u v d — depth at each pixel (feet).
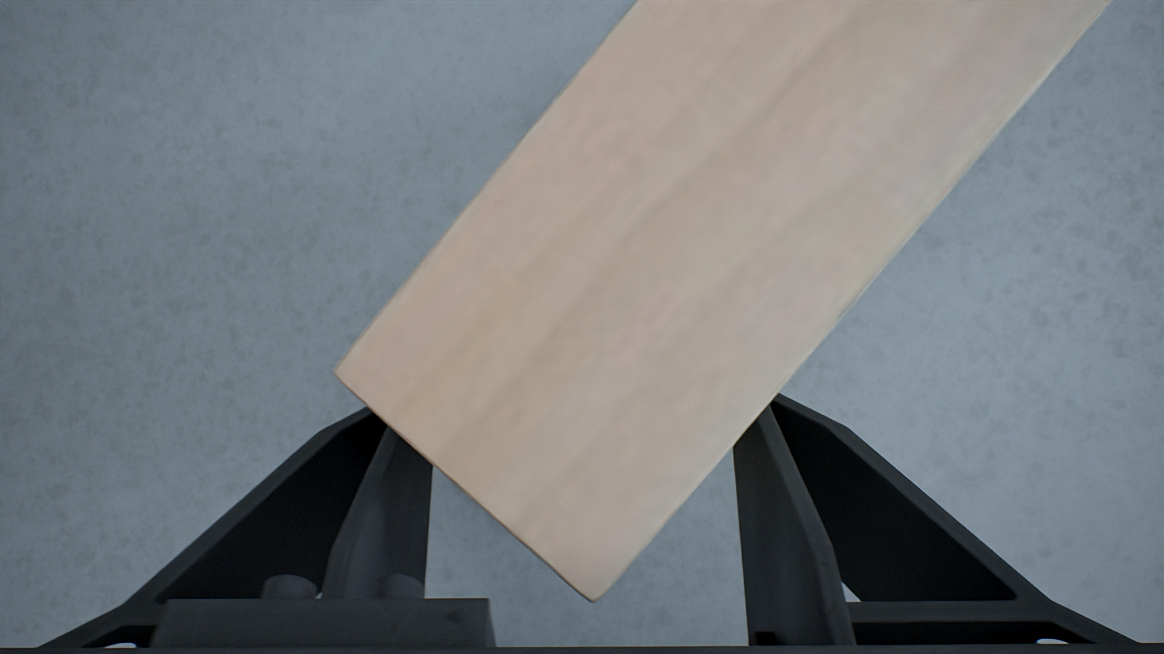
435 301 0.313
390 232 0.747
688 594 0.711
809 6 0.301
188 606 0.206
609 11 0.731
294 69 0.760
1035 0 0.293
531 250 0.309
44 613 0.773
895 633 0.305
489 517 0.731
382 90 0.751
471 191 0.740
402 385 0.313
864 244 0.297
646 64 0.307
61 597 0.771
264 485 0.347
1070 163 0.687
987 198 0.693
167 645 0.199
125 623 0.305
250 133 0.763
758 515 0.370
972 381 0.691
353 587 0.287
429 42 0.747
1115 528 0.676
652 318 0.304
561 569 0.305
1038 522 0.682
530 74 0.737
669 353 0.303
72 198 0.780
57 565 0.772
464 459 0.310
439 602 0.205
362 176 0.751
